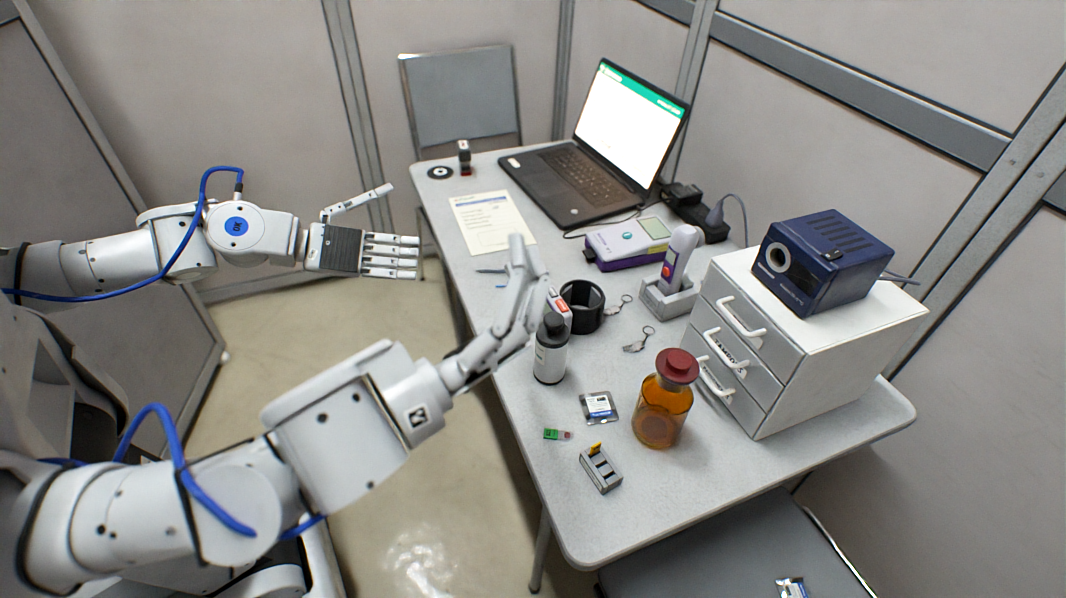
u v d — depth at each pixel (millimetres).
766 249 645
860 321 624
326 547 971
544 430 706
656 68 1277
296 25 1387
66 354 610
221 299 1886
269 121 1518
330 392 375
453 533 1299
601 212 1097
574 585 1221
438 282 2009
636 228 998
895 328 632
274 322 1812
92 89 1305
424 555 1256
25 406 469
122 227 1226
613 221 1101
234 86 1424
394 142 1712
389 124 1666
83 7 1199
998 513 747
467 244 1015
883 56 754
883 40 749
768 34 933
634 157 1157
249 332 1772
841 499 1026
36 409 536
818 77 855
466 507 1350
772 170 1001
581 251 1017
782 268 625
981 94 651
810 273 587
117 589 835
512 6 1575
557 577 1233
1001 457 726
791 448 705
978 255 690
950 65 676
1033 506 702
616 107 1196
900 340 670
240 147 1534
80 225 1099
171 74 1350
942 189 719
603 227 1082
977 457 757
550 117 1884
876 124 786
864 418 748
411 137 1724
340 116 1589
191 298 1494
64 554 362
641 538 606
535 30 1651
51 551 360
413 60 1503
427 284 1998
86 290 646
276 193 1669
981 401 734
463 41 1586
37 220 993
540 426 714
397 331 1806
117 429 688
